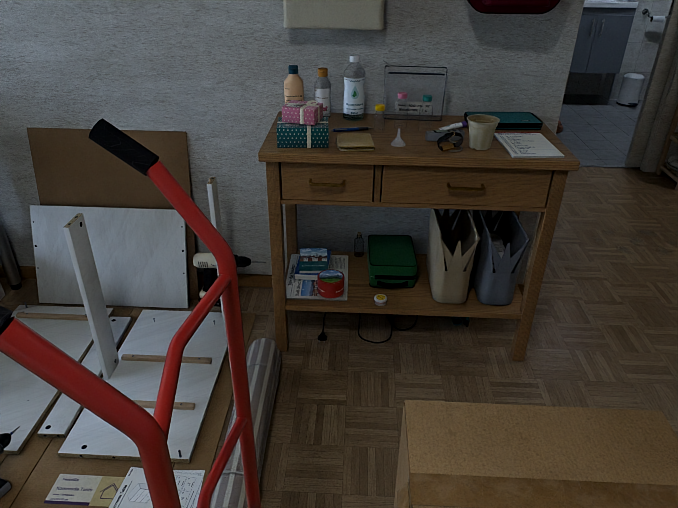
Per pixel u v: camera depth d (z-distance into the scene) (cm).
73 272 216.9
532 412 84.6
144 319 209.0
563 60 182.1
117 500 144.2
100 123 66.8
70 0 180.2
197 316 65.8
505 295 185.9
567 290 233.1
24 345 40.7
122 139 67.3
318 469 154.1
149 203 210.8
